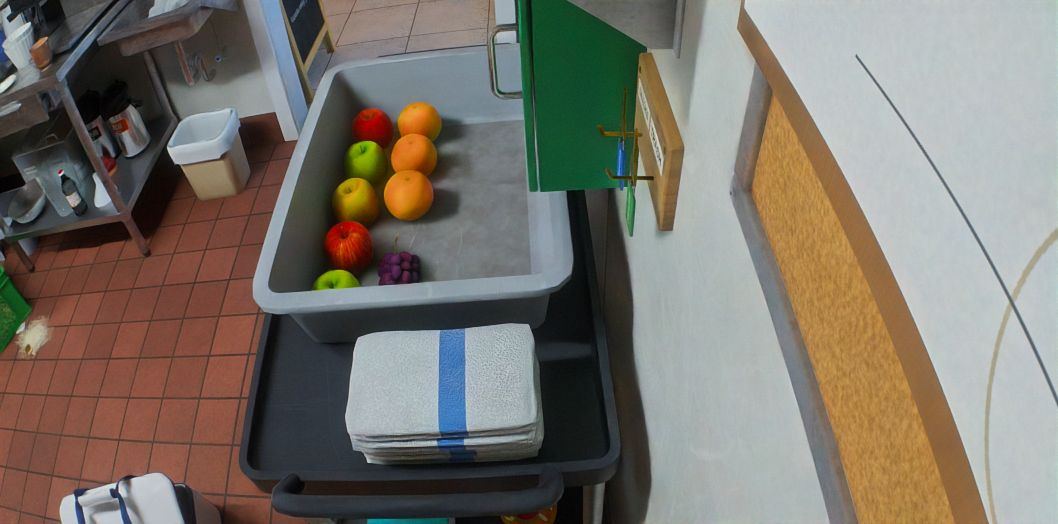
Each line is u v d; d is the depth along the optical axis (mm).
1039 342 82
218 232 2118
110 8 1594
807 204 239
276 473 657
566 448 718
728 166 366
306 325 750
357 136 1005
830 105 153
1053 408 78
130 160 2032
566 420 741
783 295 266
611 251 1005
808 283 244
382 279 825
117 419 1594
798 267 253
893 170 126
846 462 213
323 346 794
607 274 1090
